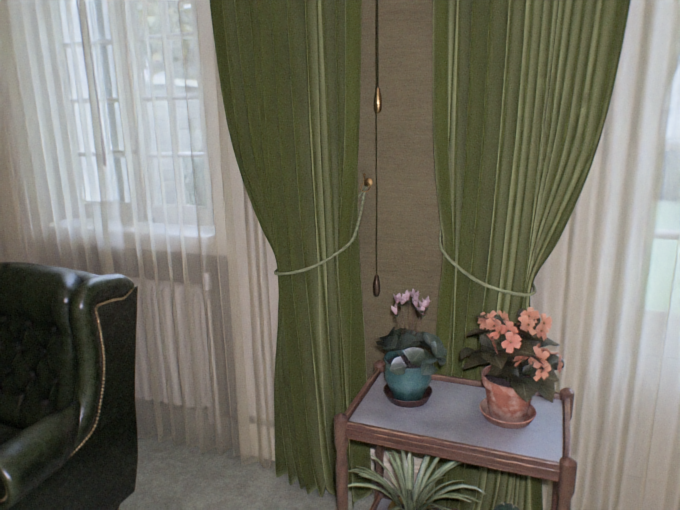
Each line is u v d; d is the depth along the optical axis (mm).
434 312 2006
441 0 1583
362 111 1920
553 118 1578
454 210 1736
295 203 1937
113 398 1903
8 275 1892
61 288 1802
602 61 1490
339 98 1783
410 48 1809
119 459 1940
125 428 1963
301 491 2234
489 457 1224
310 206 1937
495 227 1667
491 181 1699
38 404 1933
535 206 1613
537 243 1692
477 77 1627
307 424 2096
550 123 1541
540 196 1654
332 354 2099
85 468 1788
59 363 1848
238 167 1985
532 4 1480
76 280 1861
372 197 1985
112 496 1922
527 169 1668
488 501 1935
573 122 1578
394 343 1412
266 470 2370
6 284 1884
